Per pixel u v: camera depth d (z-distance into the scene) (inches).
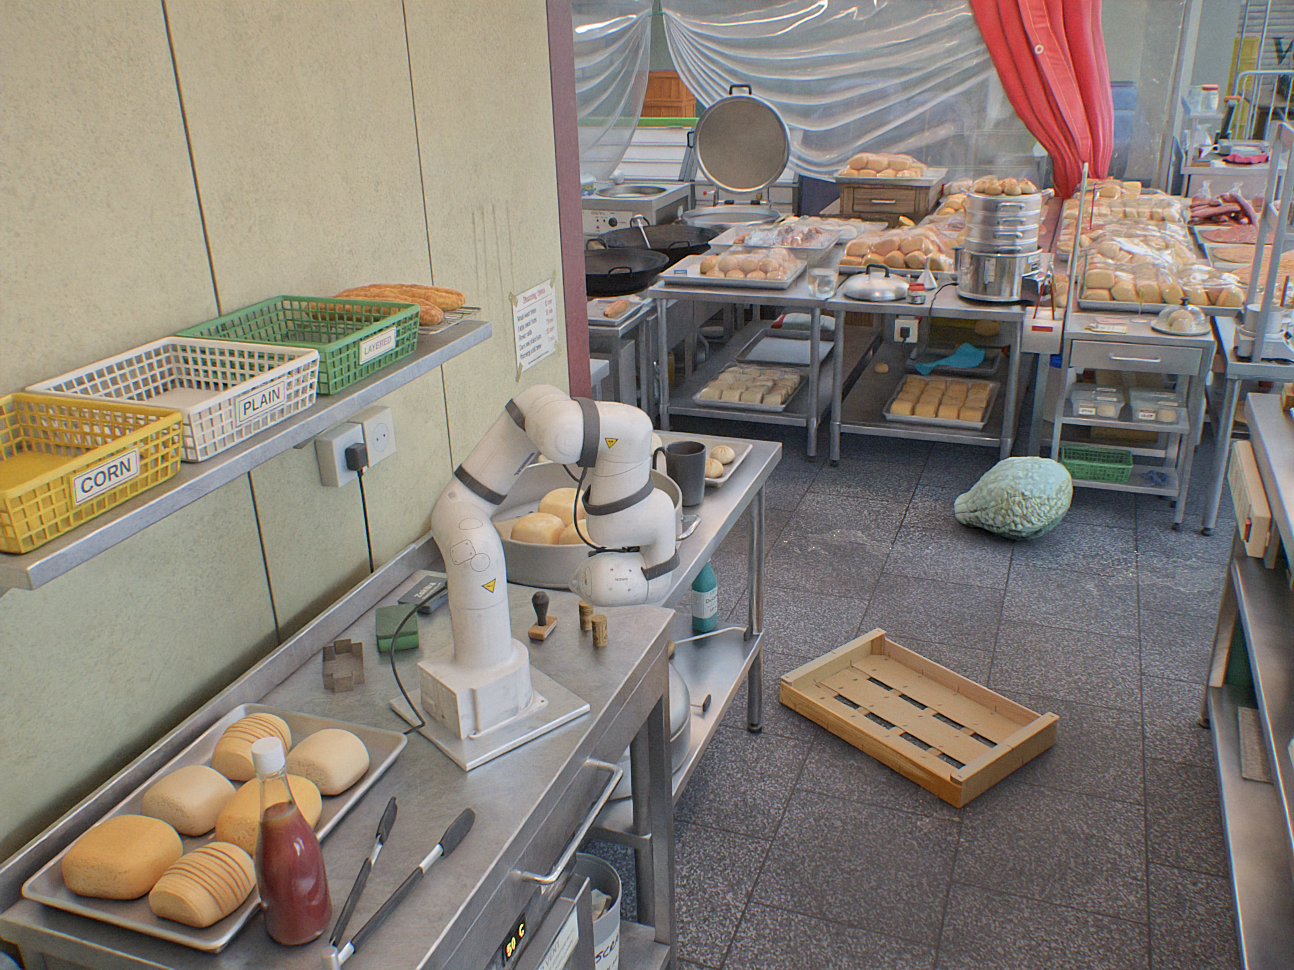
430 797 57.32
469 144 86.63
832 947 91.13
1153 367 151.94
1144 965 88.54
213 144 61.57
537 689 65.25
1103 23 395.32
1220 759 103.66
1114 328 153.73
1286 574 105.13
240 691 64.19
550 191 100.46
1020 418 202.98
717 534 90.18
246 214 64.60
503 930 54.92
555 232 102.34
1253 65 530.22
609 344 187.32
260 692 65.86
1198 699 121.37
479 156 88.24
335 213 72.20
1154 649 130.80
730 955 90.67
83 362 55.17
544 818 57.70
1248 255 196.05
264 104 64.96
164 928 49.43
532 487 94.69
